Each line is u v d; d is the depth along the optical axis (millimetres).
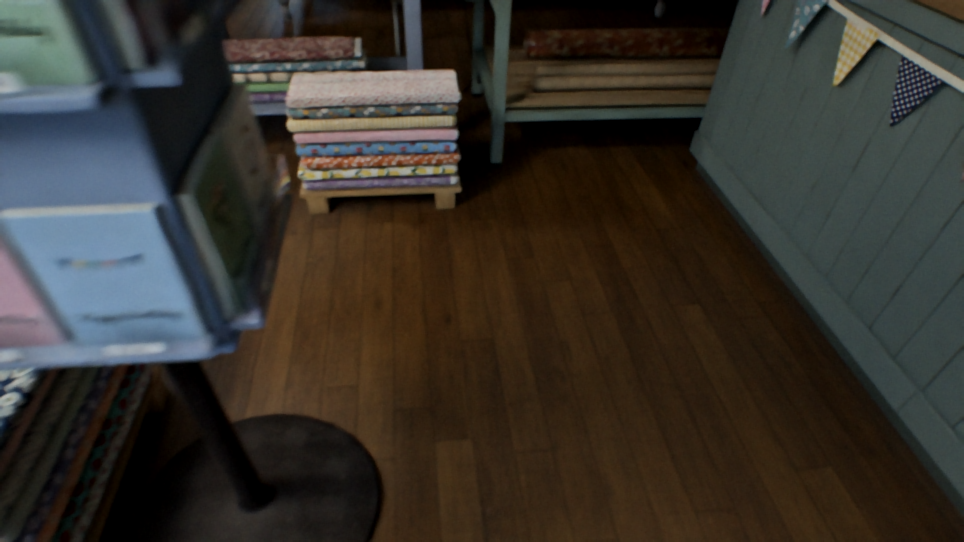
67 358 578
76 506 1018
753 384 1457
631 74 2290
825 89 1480
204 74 608
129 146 463
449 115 1802
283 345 1524
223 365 1468
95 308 559
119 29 410
